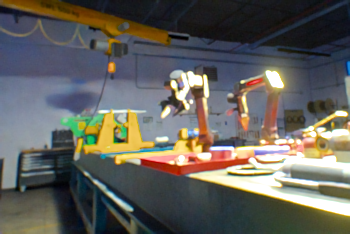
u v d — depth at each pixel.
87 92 8.257
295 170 0.710
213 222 0.905
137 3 7.340
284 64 12.019
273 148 1.494
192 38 10.166
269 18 8.840
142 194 1.586
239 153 1.518
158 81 9.339
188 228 1.059
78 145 4.775
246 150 1.458
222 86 10.460
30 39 7.763
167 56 9.594
